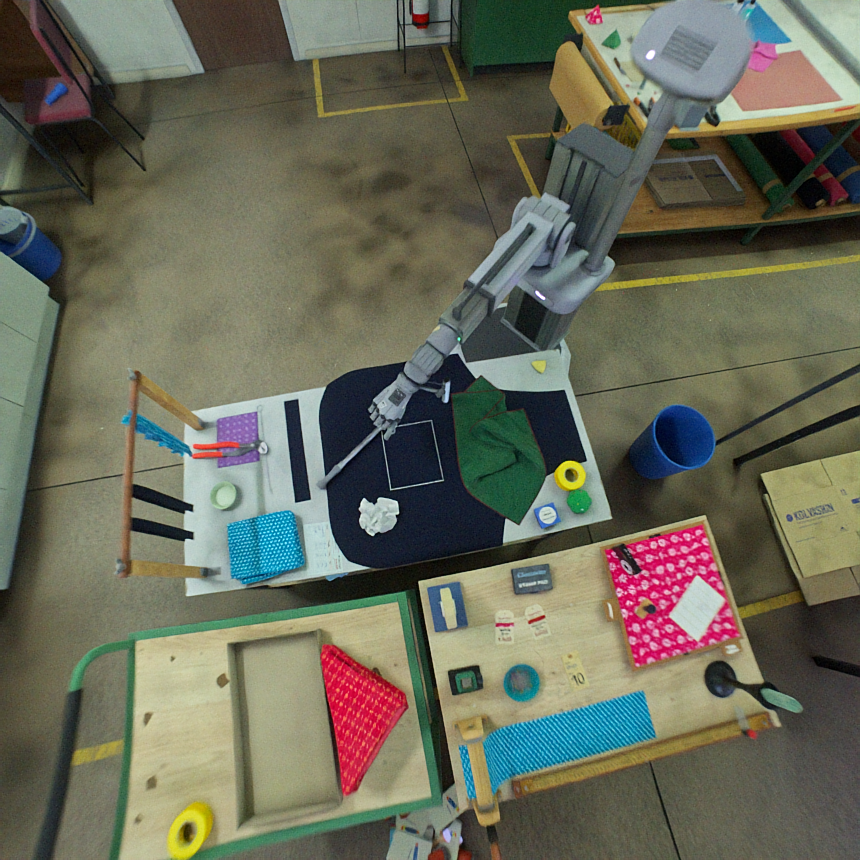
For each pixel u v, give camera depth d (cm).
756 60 195.2
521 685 106.1
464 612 111.7
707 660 108.0
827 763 163.8
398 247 259.6
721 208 248.5
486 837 154.0
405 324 239.2
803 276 258.8
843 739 166.8
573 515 126.8
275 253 258.2
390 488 129.4
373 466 131.8
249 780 98.6
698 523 119.9
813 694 172.4
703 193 247.1
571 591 115.2
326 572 120.3
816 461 207.4
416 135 301.2
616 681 106.5
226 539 123.1
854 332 243.1
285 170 287.0
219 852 93.7
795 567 188.9
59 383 225.2
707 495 205.4
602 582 116.0
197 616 183.0
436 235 263.5
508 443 132.4
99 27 299.5
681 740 99.6
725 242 267.7
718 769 162.4
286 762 100.2
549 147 282.8
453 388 141.4
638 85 186.4
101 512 199.1
